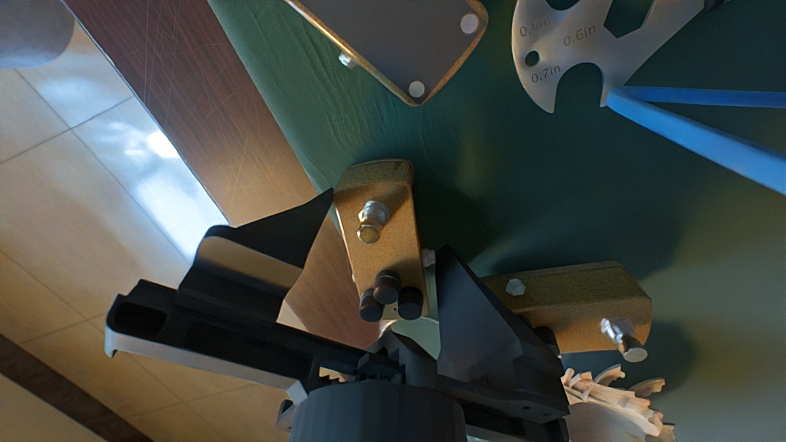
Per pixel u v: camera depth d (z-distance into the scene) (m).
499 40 0.154
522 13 0.136
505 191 0.191
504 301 0.189
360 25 0.111
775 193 0.185
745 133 0.170
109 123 0.948
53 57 0.856
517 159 0.182
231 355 0.098
